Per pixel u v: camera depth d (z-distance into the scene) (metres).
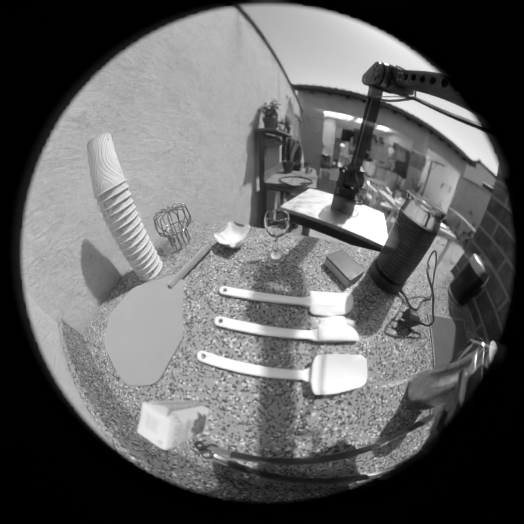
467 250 0.191
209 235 0.410
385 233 0.448
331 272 0.304
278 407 0.123
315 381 0.139
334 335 0.190
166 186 0.387
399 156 1.916
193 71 0.214
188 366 0.159
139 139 0.220
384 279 0.247
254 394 0.138
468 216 1.693
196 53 0.150
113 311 0.193
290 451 0.067
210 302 0.251
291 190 1.130
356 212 0.565
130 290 0.250
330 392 0.123
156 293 0.244
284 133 1.060
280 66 0.808
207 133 0.472
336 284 0.280
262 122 0.941
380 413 0.083
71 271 0.120
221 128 0.540
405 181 3.309
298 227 1.630
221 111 0.481
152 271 0.281
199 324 0.216
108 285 0.234
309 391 0.139
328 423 0.095
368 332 0.195
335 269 0.291
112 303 0.212
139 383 0.110
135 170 0.255
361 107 2.407
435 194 3.573
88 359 0.081
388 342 0.172
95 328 0.150
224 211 0.804
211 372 0.158
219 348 0.189
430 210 0.129
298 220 0.558
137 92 0.118
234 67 0.358
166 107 0.237
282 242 0.382
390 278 0.236
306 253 0.351
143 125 0.207
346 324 0.214
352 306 0.233
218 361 0.167
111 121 0.111
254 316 0.234
